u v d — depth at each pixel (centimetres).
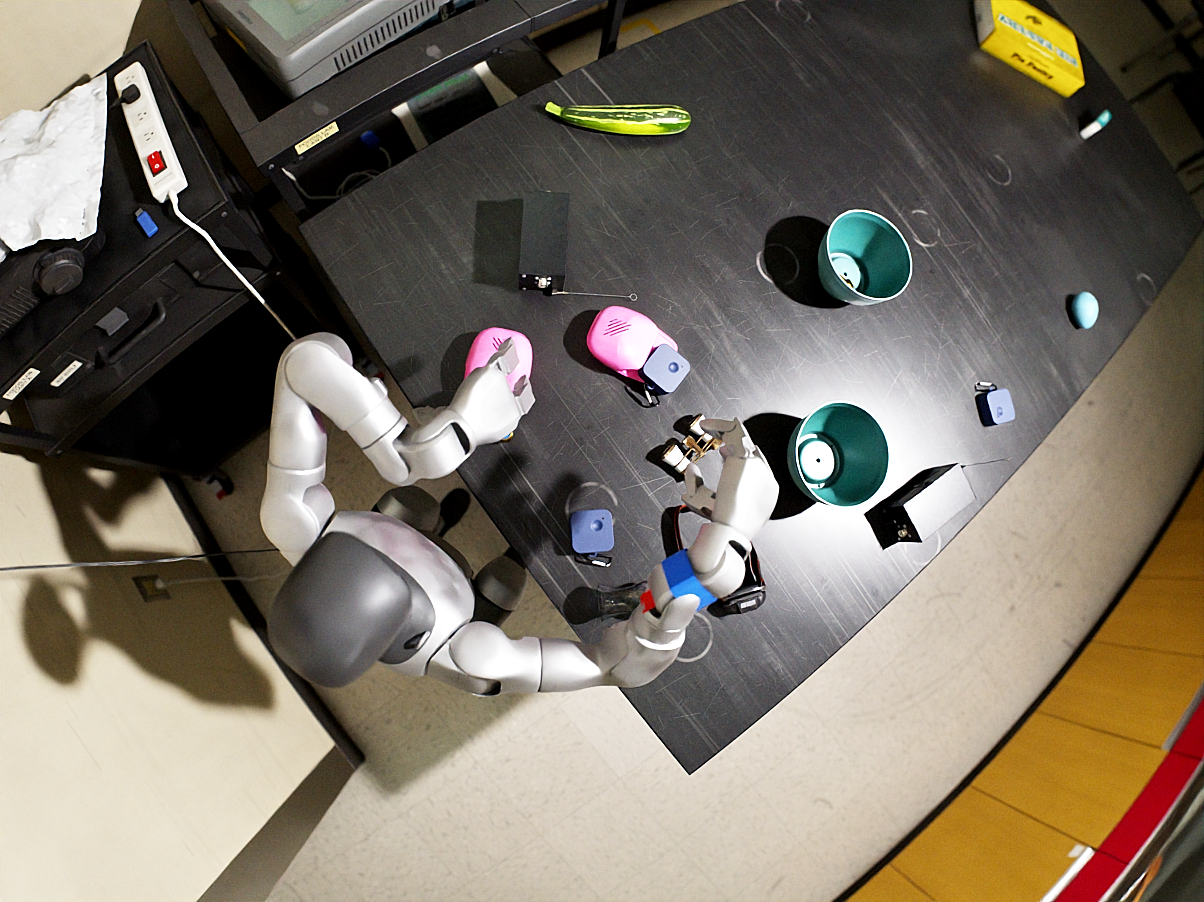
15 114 56.8
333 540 50.6
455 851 164.5
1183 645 154.2
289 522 64.4
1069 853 126.3
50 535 93.7
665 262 100.3
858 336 104.1
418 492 118.9
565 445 94.3
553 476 93.4
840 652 189.6
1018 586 202.9
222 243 100.3
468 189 97.0
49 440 88.9
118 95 76.6
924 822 184.8
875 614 98.4
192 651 120.7
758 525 67.1
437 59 88.4
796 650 95.7
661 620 65.4
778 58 110.0
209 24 106.0
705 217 102.5
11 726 59.1
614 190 100.7
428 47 88.4
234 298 99.2
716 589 63.5
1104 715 159.8
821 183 107.1
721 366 99.5
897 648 192.7
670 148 103.3
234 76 97.7
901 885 160.1
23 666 68.8
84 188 61.6
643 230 100.5
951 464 98.4
